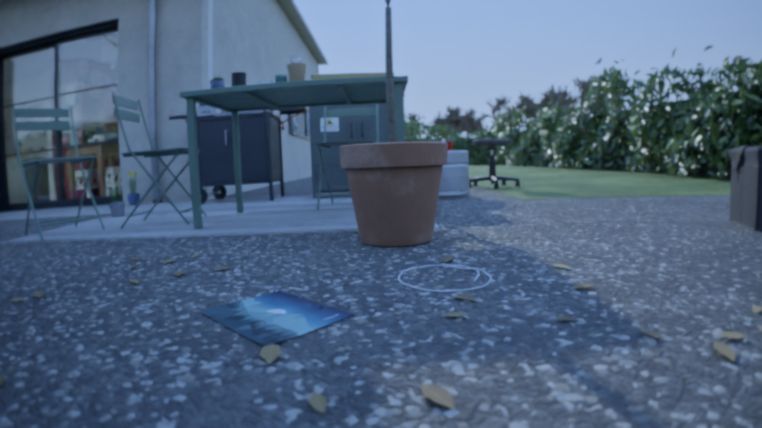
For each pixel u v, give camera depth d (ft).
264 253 5.065
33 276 4.045
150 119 13.547
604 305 2.820
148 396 1.803
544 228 6.098
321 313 2.923
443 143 5.093
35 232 7.820
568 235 5.479
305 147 33.847
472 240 5.417
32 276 4.044
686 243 4.606
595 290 3.161
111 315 2.894
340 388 1.933
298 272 4.121
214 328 2.690
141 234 6.828
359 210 5.250
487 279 3.644
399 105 6.961
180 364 2.156
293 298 3.275
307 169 34.538
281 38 25.541
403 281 3.698
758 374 1.649
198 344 2.429
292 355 2.295
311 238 5.992
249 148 12.335
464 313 2.856
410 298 3.230
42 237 6.514
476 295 3.229
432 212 5.276
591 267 3.836
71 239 6.653
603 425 1.495
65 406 1.638
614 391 1.728
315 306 3.097
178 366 2.131
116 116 7.315
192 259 4.827
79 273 4.190
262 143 12.319
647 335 2.262
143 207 12.509
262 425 1.627
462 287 3.451
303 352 2.333
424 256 4.627
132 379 1.952
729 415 1.401
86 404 1.678
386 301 3.181
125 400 1.748
